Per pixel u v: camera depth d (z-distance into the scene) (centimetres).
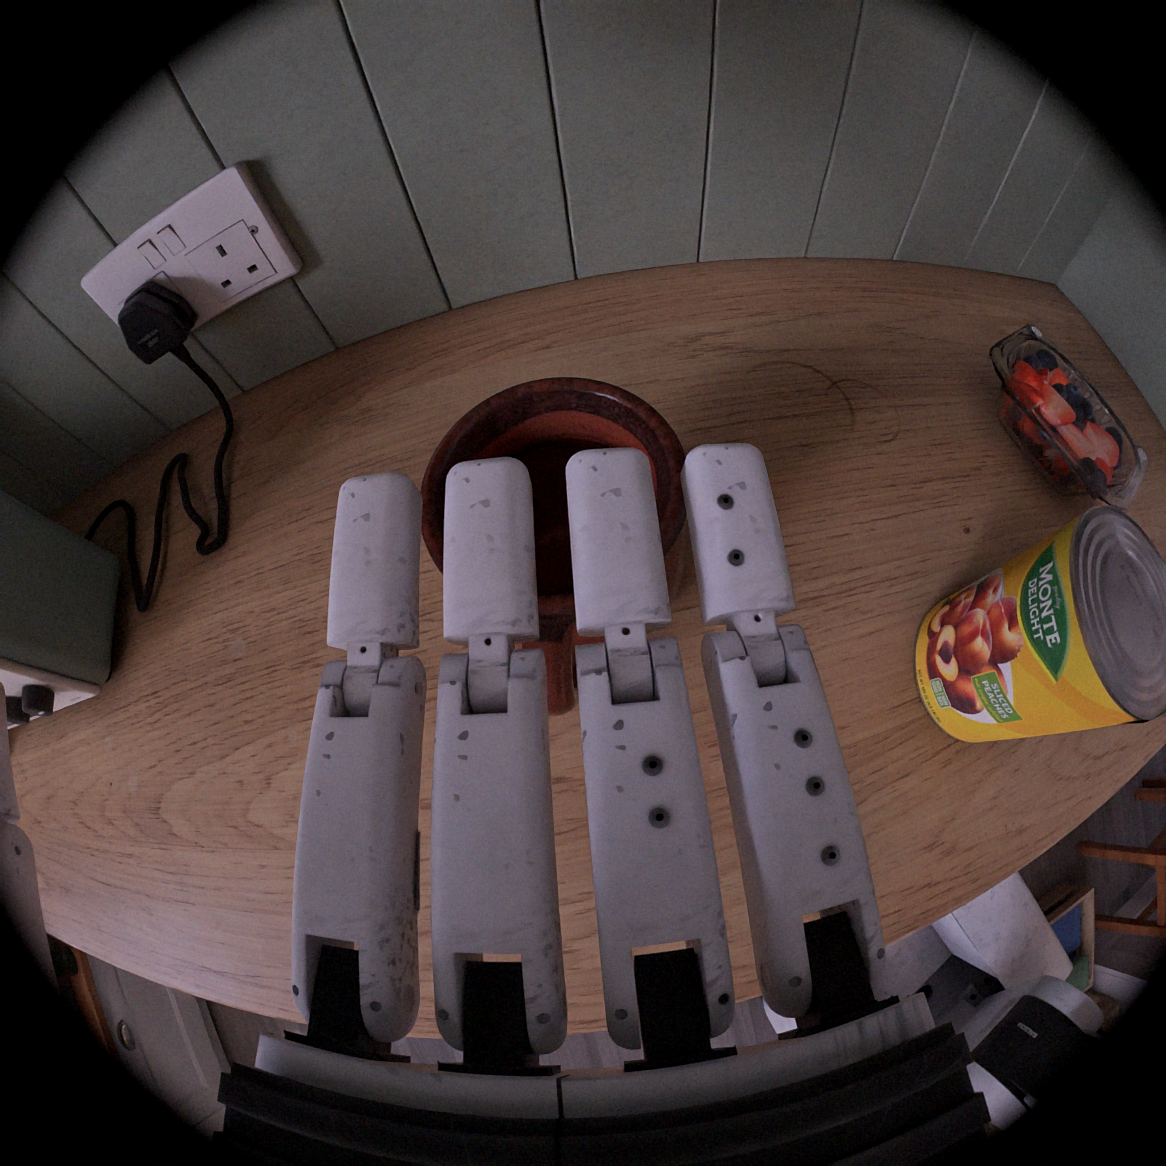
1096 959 54.0
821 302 27.2
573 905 16.4
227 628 21.8
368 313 26.9
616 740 5.6
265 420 27.2
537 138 18.5
